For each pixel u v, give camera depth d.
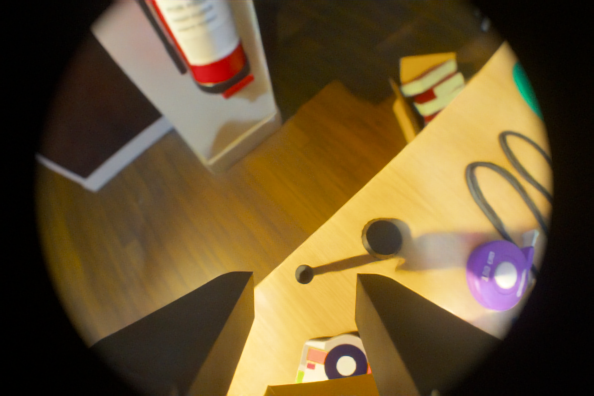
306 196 0.962
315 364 0.138
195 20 0.367
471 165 0.178
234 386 0.141
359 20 1.341
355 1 1.423
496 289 0.136
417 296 0.083
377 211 0.176
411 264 0.160
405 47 1.228
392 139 1.023
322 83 1.171
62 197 1.073
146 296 0.867
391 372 0.057
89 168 0.960
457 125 0.197
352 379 0.103
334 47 1.263
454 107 0.204
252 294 0.106
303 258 0.169
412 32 1.273
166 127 1.127
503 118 0.196
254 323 0.155
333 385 0.101
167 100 0.614
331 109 1.108
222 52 0.447
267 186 0.993
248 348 0.150
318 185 0.975
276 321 0.155
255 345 0.150
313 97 1.143
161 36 0.389
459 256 0.159
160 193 1.025
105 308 0.857
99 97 0.791
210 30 0.395
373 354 0.074
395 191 0.181
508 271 0.136
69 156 0.847
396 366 0.054
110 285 0.892
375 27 1.307
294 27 1.357
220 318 0.071
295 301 0.159
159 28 0.376
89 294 0.882
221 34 0.416
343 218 0.177
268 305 0.159
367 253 0.166
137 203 1.018
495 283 0.137
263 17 1.425
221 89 0.526
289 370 0.143
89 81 0.720
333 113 1.098
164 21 0.368
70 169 0.887
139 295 0.870
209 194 1.002
